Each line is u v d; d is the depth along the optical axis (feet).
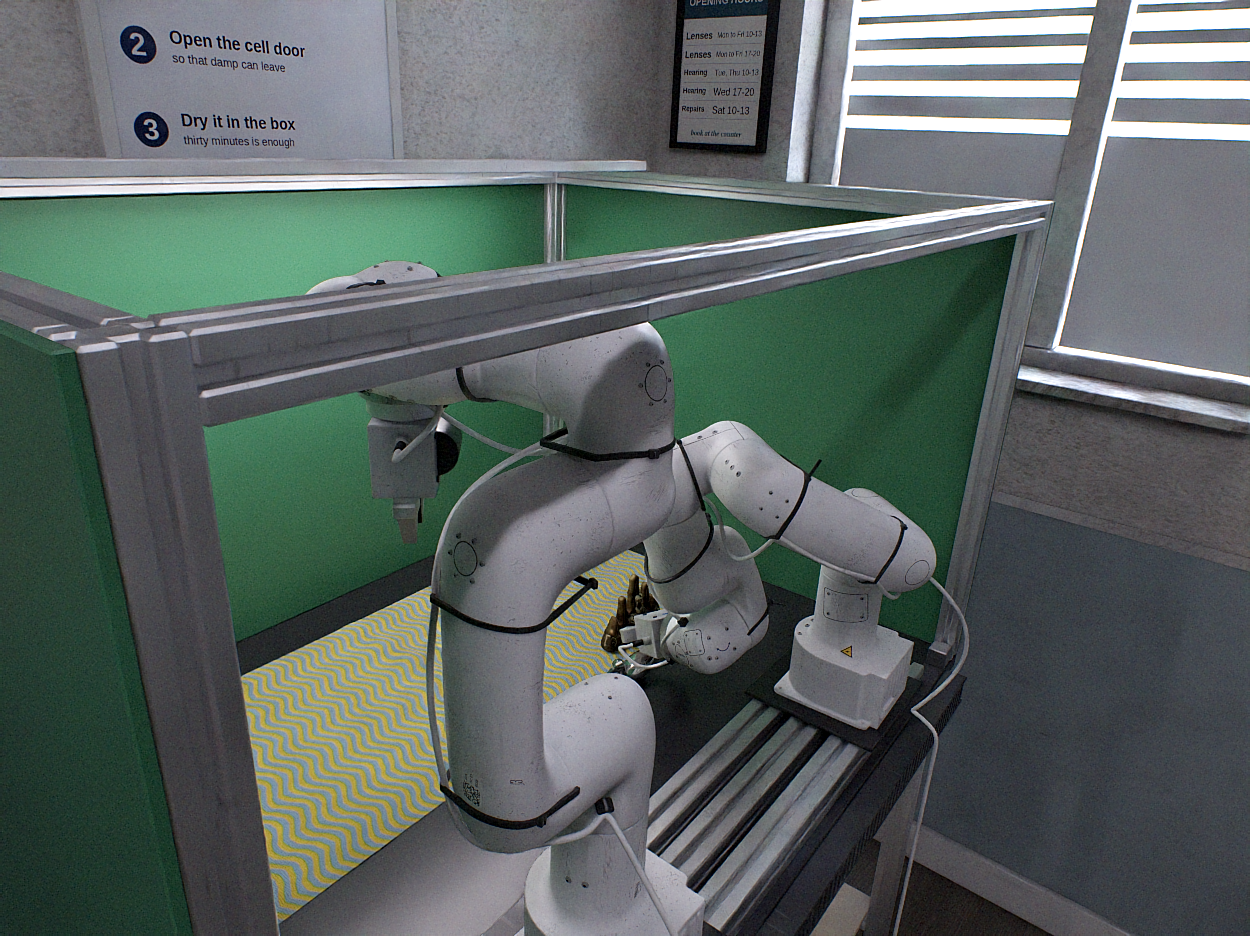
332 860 2.906
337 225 3.954
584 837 2.143
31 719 1.089
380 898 2.776
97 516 0.767
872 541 2.913
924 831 6.069
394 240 4.228
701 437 3.101
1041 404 4.862
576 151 5.427
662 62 5.806
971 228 2.727
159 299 3.403
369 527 4.567
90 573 0.793
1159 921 5.218
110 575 0.790
